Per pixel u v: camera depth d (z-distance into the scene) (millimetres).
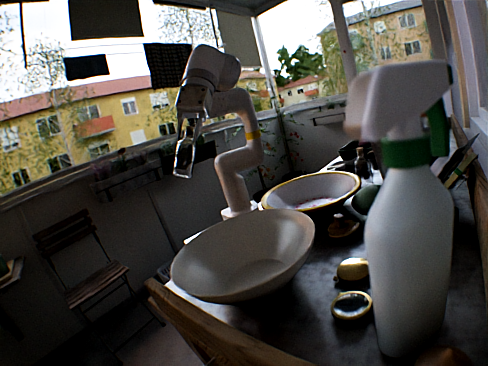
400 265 134
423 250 135
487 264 206
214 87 466
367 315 215
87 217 1187
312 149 3053
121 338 1074
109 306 1273
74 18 1035
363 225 405
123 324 1196
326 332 216
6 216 759
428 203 133
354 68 2186
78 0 1022
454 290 222
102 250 1299
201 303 286
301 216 345
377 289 150
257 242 373
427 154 130
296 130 3064
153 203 1675
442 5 1635
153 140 1715
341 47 2156
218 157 742
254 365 156
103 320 1208
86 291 911
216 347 192
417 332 158
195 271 296
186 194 1952
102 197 1196
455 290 221
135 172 1394
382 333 165
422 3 1661
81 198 1201
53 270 982
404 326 152
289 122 3070
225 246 359
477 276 228
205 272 307
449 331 179
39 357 749
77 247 1147
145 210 1618
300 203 547
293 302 266
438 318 173
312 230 298
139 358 939
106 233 1339
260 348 154
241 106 713
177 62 1381
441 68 134
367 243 145
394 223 131
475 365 139
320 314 241
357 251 339
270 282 217
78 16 1057
